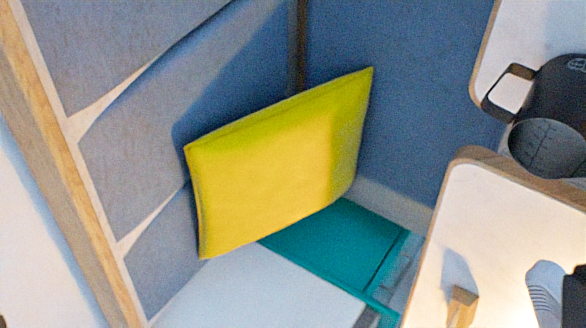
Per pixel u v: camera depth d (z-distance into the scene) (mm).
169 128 999
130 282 1135
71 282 1089
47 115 735
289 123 1071
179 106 992
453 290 930
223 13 982
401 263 1635
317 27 1143
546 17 569
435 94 1097
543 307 470
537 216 746
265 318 1384
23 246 939
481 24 952
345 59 1159
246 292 1421
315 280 1442
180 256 1244
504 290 880
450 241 871
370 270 1459
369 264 1468
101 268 991
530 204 739
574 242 742
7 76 683
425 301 1015
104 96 849
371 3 1039
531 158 582
